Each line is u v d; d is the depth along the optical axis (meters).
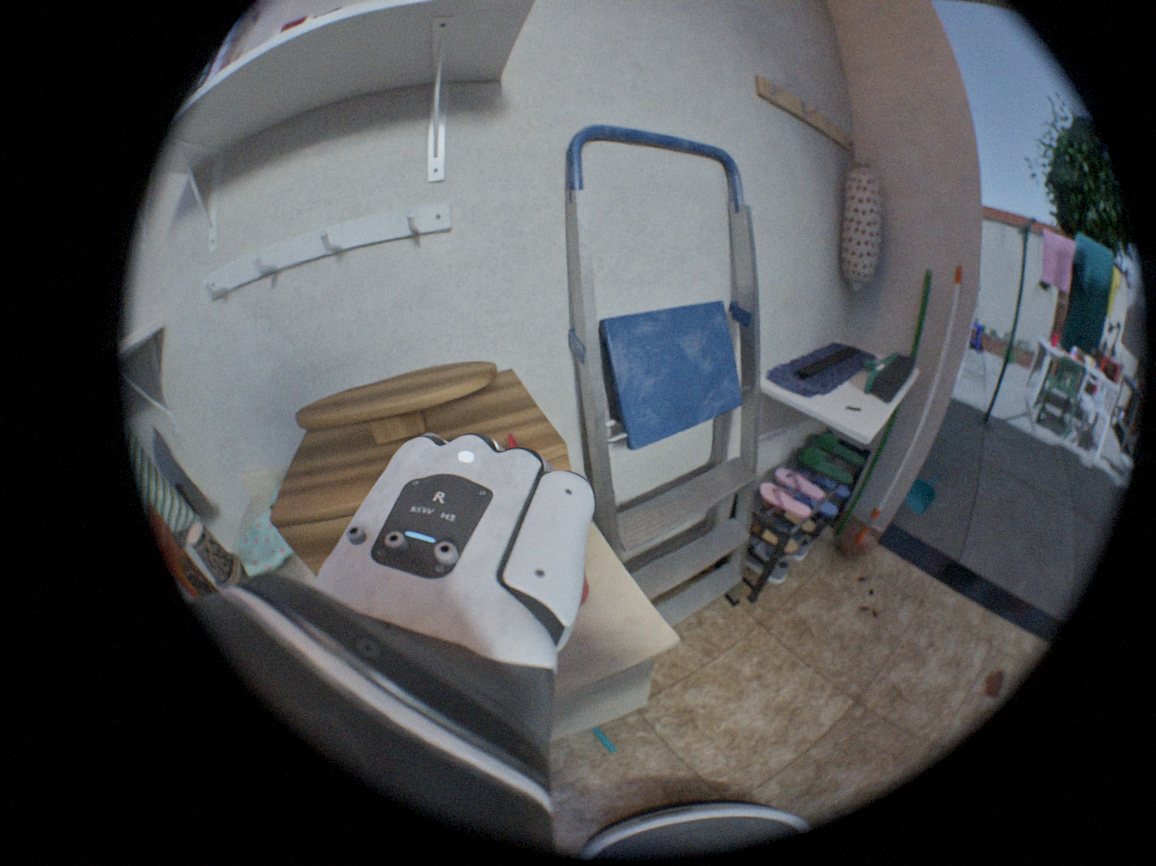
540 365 0.506
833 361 0.793
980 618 0.340
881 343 0.966
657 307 0.591
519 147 0.381
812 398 0.684
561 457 0.279
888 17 0.403
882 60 0.556
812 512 0.804
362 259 0.315
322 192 0.249
